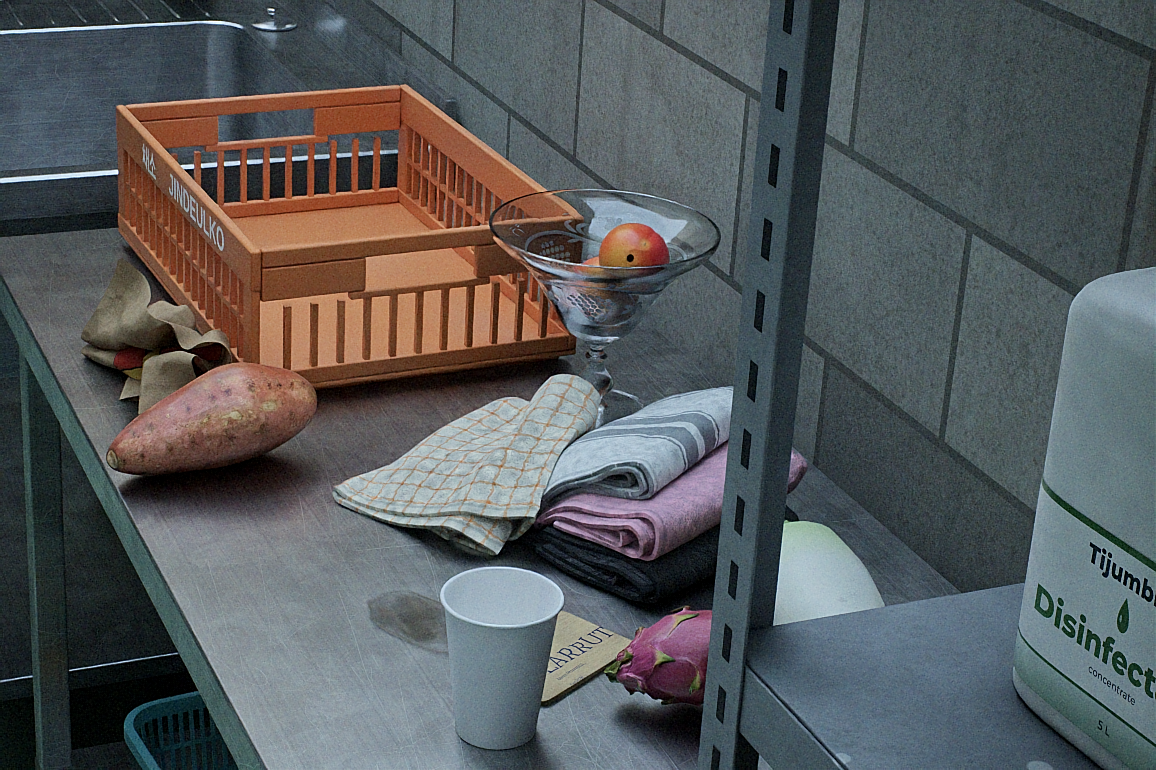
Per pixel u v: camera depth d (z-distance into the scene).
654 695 1.721
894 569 1.971
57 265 2.512
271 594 1.865
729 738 1.289
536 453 1.986
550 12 2.649
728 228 2.293
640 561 1.891
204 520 1.978
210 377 2.048
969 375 1.915
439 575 1.912
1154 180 1.660
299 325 2.357
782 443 1.262
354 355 2.293
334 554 1.935
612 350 2.383
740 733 1.334
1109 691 1.166
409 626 1.828
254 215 2.651
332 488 2.049
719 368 2.347
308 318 2.375
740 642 1.262
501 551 1.958
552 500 1.964
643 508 1.893
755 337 1.205
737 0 2.222
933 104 1.920
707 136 2.313
